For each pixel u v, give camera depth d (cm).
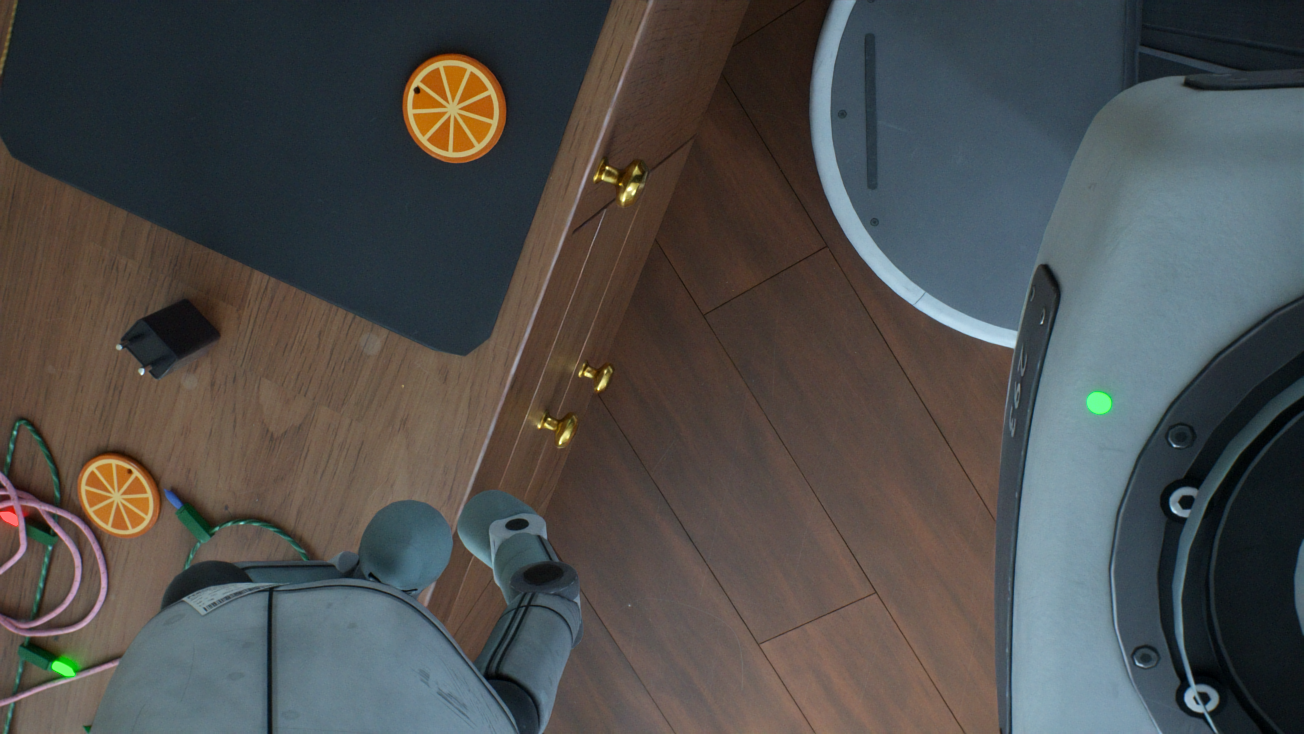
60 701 83.9
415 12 64.6
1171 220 22.9
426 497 72.6
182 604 18.9
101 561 79.3
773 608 157.6
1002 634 29.2
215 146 69.5
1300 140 22.1
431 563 21.7
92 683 82.8
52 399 77.3
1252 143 22.3
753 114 141.6
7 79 71.6
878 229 117.7
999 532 30.1
